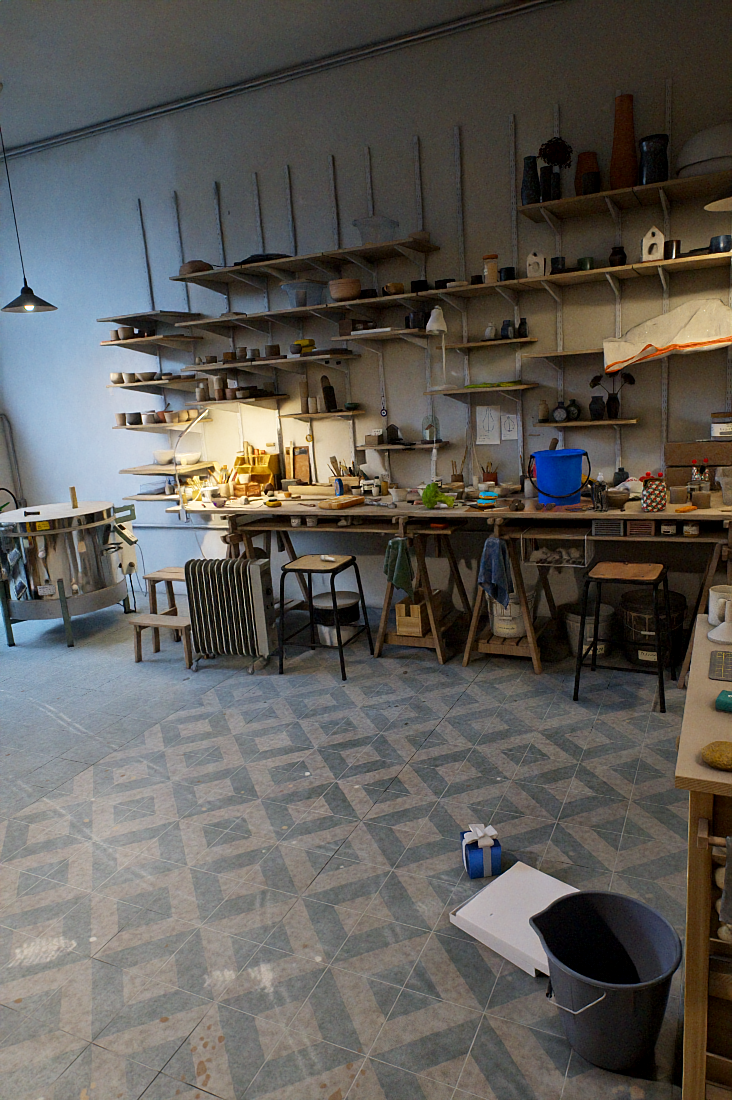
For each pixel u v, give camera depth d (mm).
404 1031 1824
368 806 2803
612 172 3883
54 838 2749
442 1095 1654
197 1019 1904
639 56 3846
